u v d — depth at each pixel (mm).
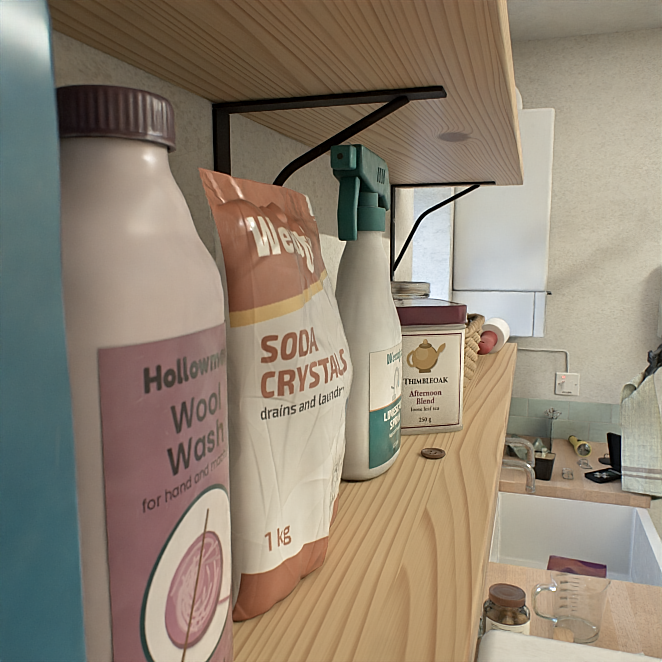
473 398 749
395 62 389
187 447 195
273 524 308
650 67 2181
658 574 1537
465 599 320
